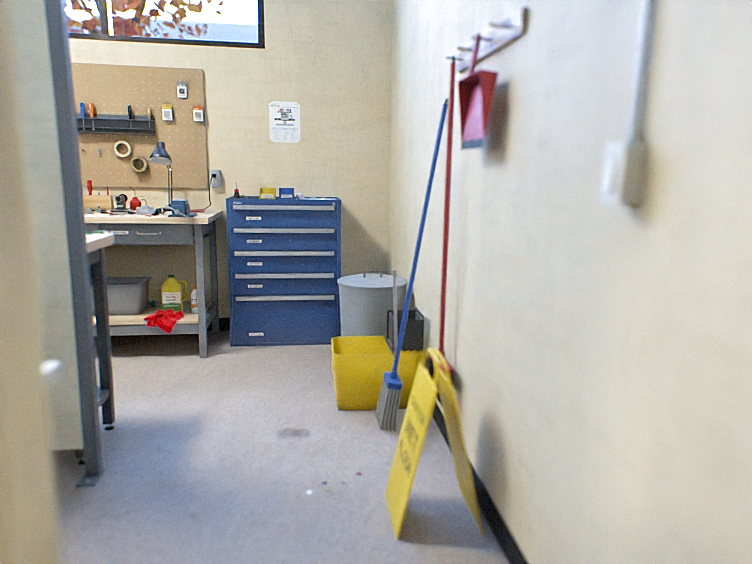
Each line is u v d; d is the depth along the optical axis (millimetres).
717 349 936
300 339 4114
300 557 1886
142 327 3736
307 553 1905
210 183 4097
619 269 1215
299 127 4255
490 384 2052
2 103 706
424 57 3113
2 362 698
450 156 2363
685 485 1019
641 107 1123
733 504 909
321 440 2686
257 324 4057
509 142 1849
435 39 2858
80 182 2180
